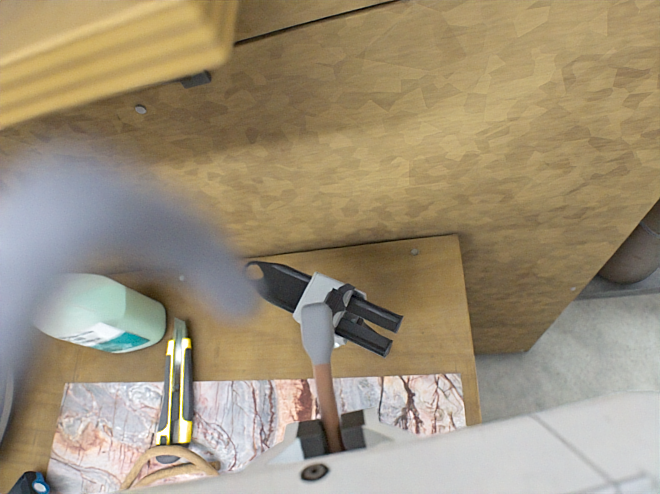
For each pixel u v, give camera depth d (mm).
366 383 477
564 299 770
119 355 594
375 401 466
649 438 89
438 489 92
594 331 1207
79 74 97
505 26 259
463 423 430
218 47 90
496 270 640
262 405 503
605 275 1111
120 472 523
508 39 267
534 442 100
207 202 466
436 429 436
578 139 356
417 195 447
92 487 526
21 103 105
